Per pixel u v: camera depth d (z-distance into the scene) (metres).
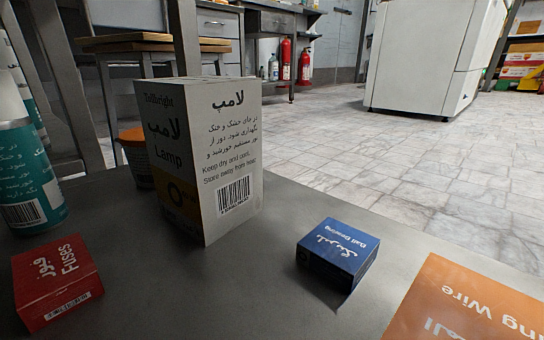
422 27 1.656
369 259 0.237
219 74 0.738
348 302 0.212
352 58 4.428
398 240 0.285
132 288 0.227
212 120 0.237
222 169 0.265
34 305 0.186
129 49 0.527
